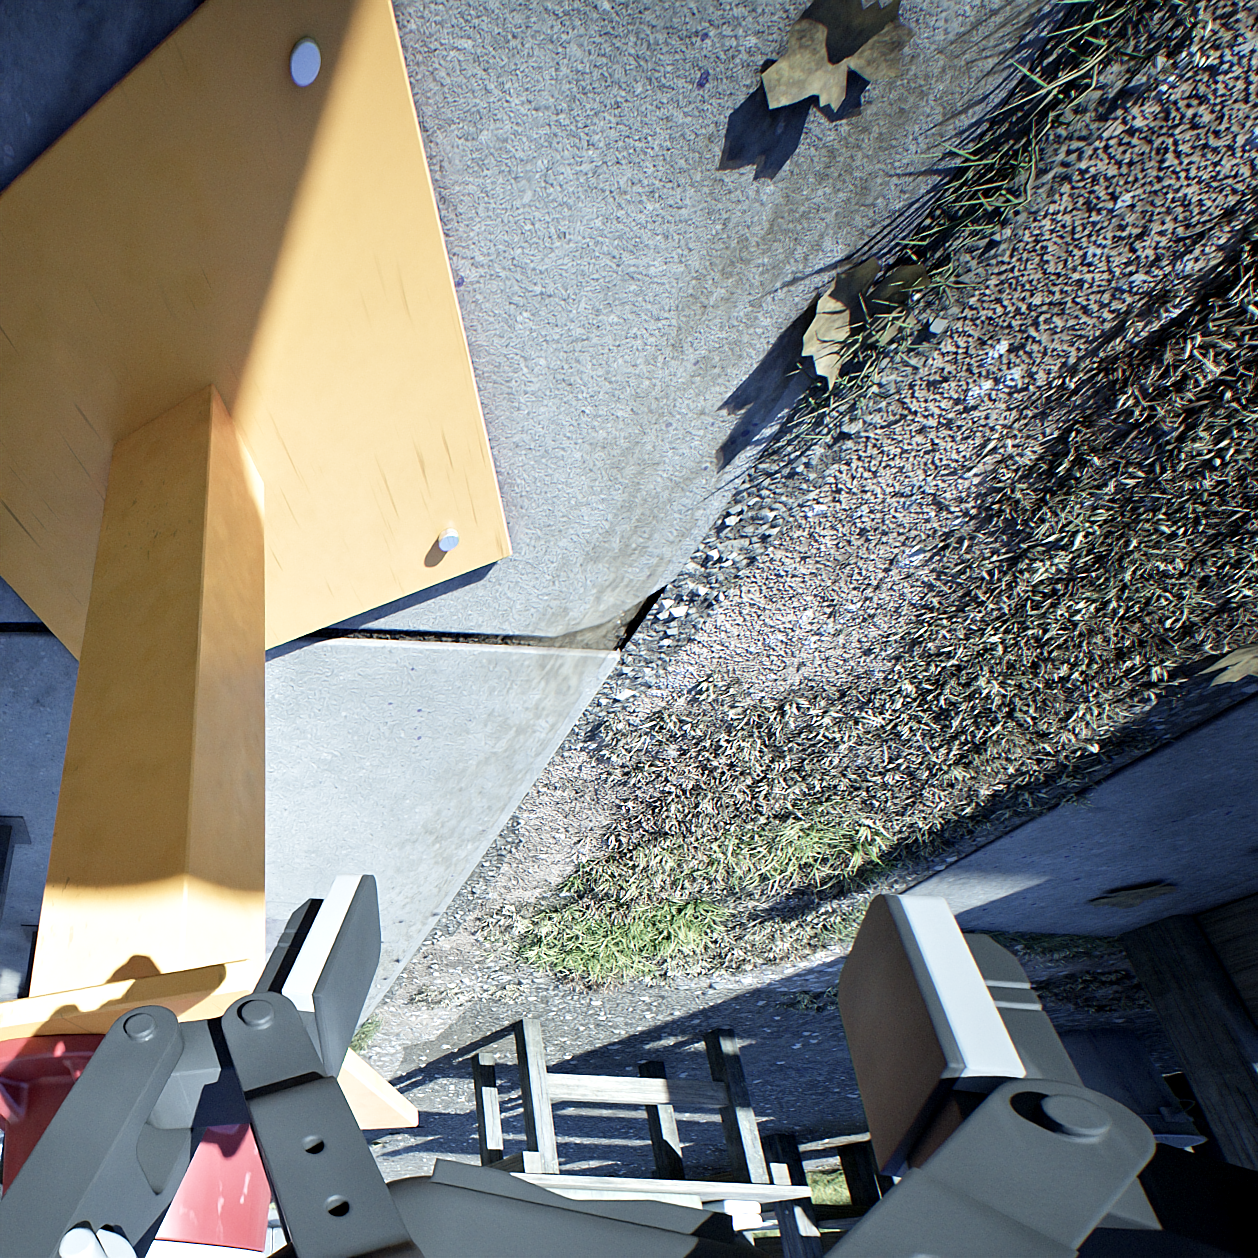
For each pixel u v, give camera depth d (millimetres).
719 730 873
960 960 87
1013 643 714
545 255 481
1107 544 613
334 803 1094
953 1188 64
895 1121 88
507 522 666
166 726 436
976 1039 79
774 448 581
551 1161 1691
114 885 409
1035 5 355
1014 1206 65
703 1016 1731
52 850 451
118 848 419
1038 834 994
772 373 529
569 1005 1734
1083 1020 1574
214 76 408
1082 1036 1621
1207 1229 62
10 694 937
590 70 399
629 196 448
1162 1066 1803
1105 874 1065
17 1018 311
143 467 573
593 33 386
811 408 550
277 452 614
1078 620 680
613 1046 1976
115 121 429
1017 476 572
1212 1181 65
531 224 467
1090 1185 64
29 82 425
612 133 422
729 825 1038
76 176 455
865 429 562
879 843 1043
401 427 585
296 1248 79
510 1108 2683
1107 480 568
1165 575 633
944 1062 79
